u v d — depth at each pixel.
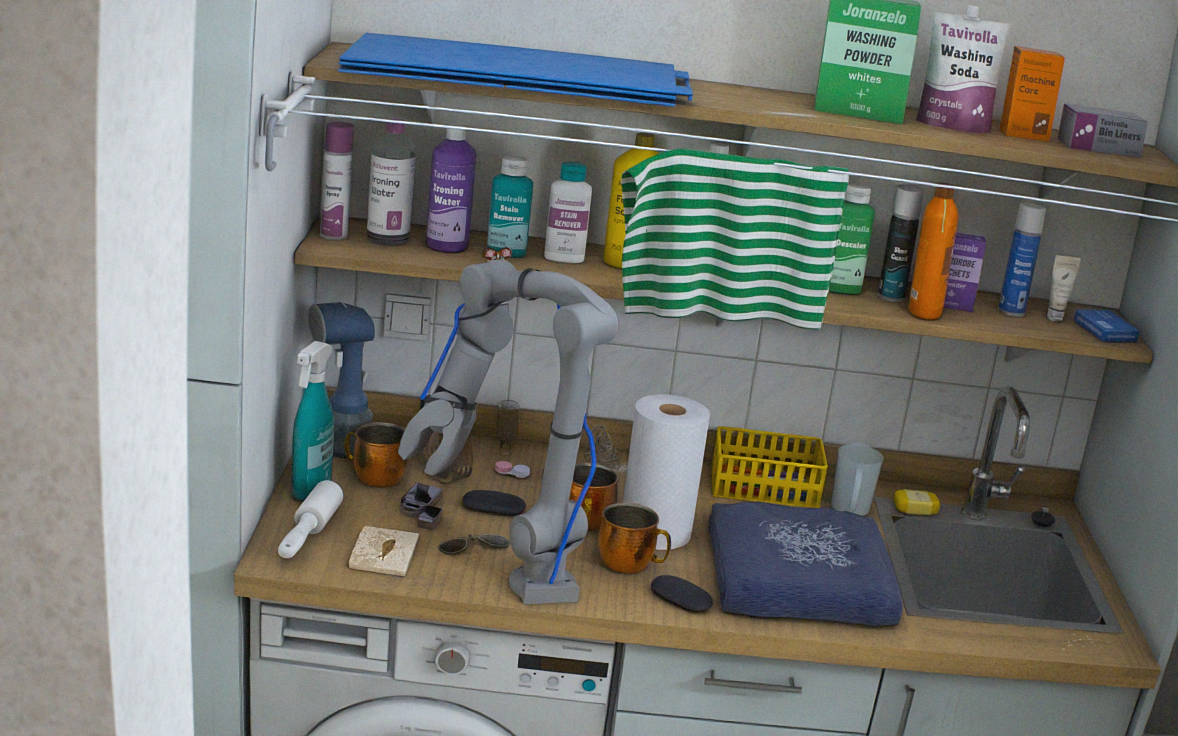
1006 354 2.763
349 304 2.650
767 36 2.564
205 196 2.111
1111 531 2.636
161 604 0.661
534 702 2.444
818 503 2.727
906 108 2.583
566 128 2.643
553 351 2.805
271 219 2.306
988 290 2.727
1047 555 2.740
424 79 2.361
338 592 2.310
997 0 2.518
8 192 0.511
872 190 2.663
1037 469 2.847
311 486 2.537
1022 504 2.833
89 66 0.492
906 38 2.395
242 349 2.221
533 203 2.699
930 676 2.378
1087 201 2.651
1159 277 2.528
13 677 0.593
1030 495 2.870
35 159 0.505
